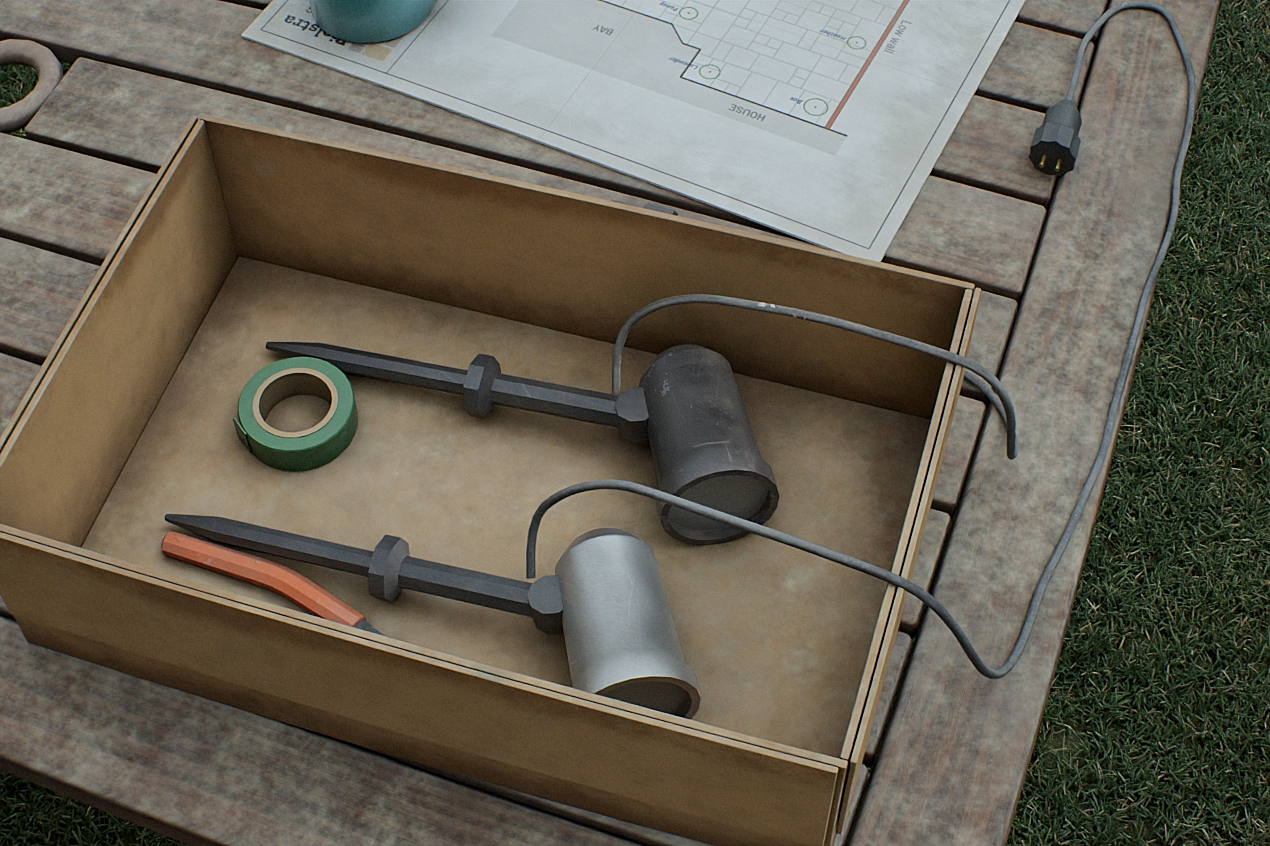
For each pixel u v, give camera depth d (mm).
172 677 892
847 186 1084
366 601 927
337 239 1019
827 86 1131
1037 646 911
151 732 890
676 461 916
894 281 912
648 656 844
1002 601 926
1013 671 904
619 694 856
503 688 782
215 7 1186
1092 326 1026
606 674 840
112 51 1165
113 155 1115
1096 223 1069
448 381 979
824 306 942
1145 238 1062
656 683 854
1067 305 1034
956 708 893
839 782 767
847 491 961
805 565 936
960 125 1116
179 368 1012
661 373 949
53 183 1100
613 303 991
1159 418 1877
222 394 1001
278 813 865
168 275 975
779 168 1093
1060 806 1641
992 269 1050
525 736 813
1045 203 1086
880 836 855
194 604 812
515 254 984
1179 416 1893
